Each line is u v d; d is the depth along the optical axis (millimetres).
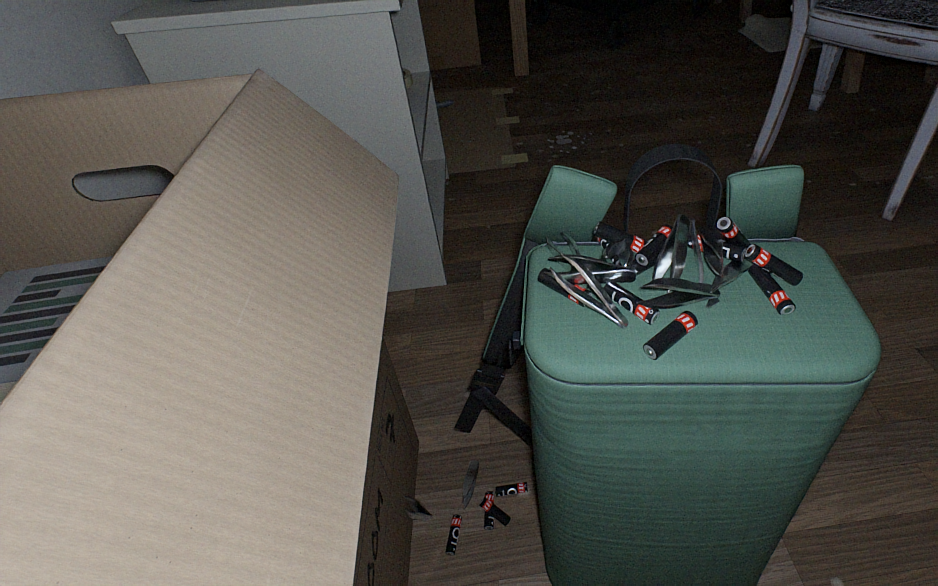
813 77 1956
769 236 510
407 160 962
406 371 979
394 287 1144
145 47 791
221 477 227
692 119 1734
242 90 412
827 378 373
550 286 440
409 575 710
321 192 409
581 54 2272
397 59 849
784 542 719
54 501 181
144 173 824
